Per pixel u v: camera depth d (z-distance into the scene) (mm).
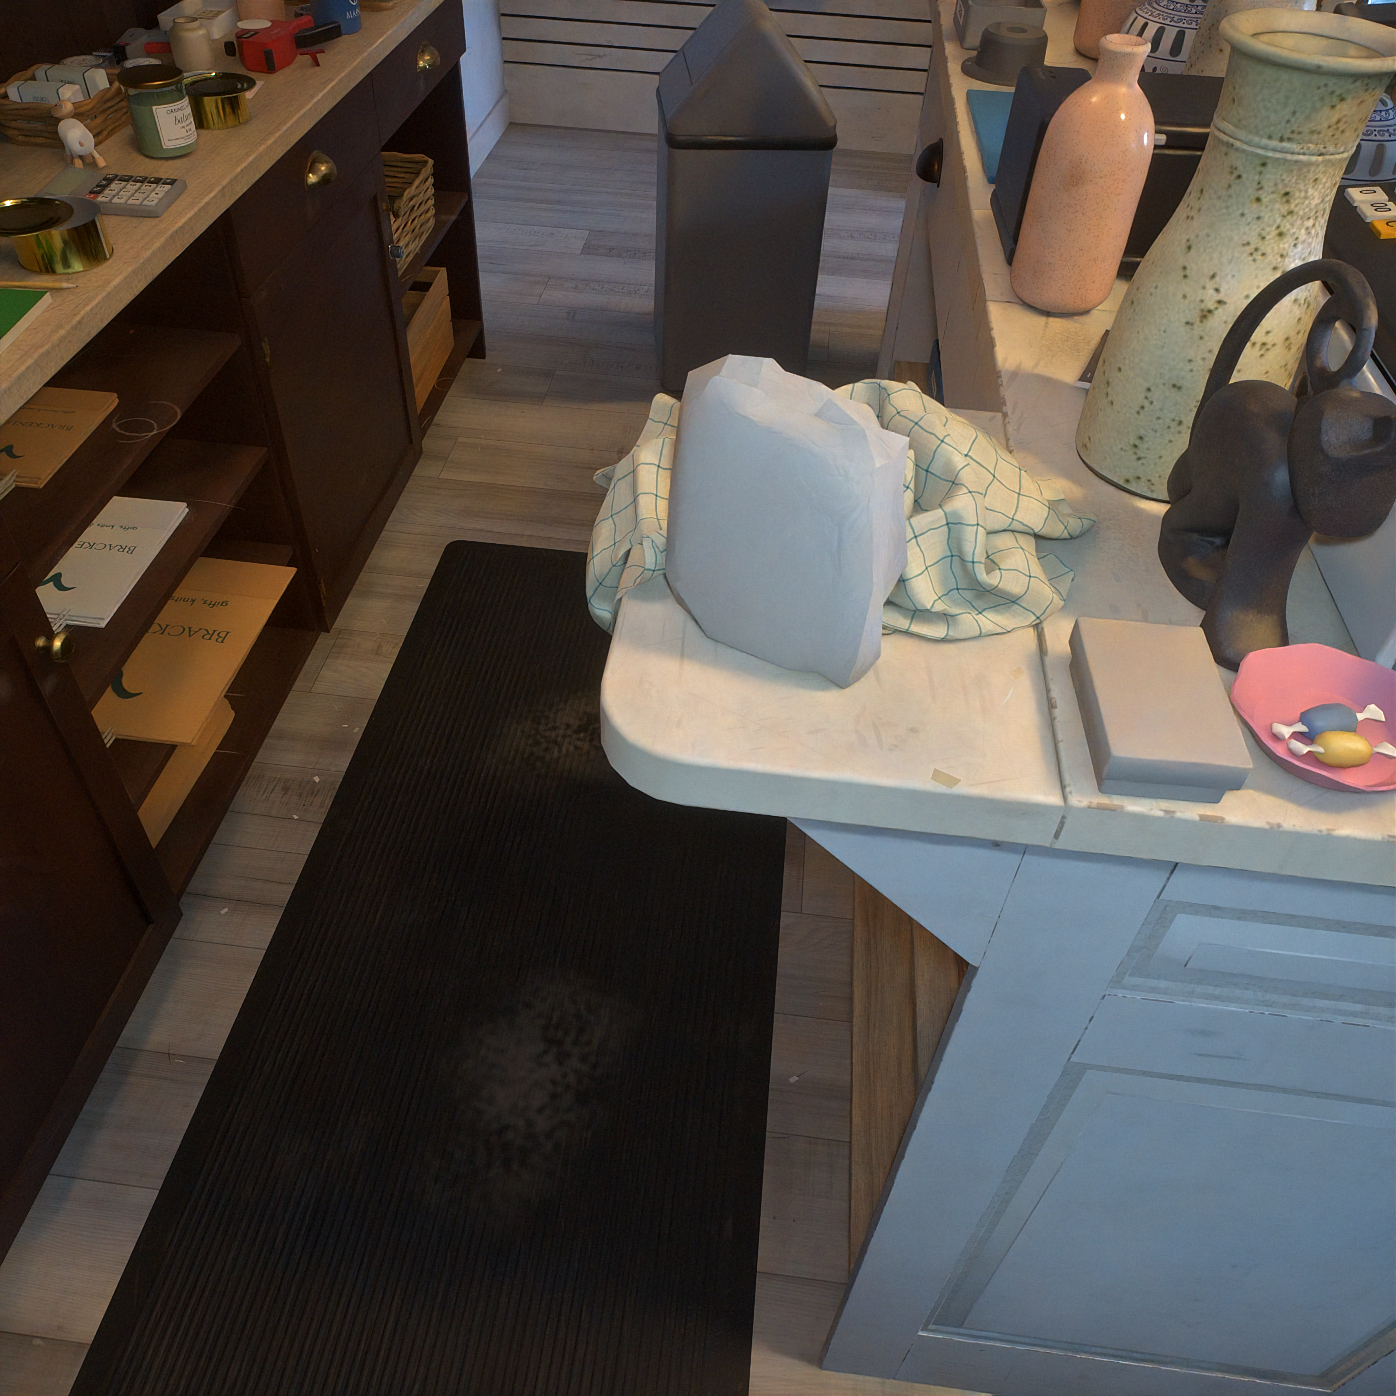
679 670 592
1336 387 531
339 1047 1596
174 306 1646
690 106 2444
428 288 2895
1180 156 880
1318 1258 980
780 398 513
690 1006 1663
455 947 1720
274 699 1934
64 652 1232
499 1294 1375
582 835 1882
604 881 1817
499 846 1859
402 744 2012
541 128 4289
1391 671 579
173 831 1726
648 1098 1559
